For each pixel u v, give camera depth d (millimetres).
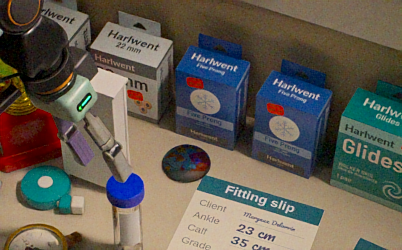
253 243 1111
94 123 911
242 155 1189
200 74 1125
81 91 881
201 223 1125
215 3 1124
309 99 1108
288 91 1114
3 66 1096
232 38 1150
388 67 1089
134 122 1215
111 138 929
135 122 1215
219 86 1123
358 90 1104
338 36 1087
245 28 1132
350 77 1121
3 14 792
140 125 1212
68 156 1130
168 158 1171
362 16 1029
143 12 1178
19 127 1128
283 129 1130
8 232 1110
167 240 1111
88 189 1150
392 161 1095
